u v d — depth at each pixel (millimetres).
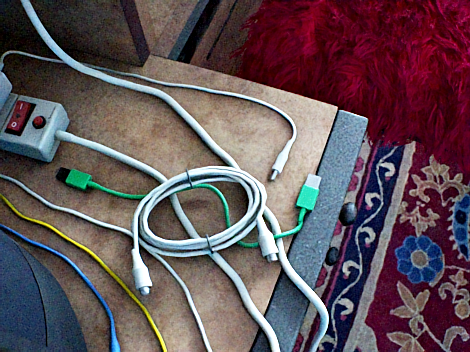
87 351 451
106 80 531
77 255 487
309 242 479
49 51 584
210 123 532
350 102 654
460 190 963
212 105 540
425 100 627
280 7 666
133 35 518
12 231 496
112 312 464
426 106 625
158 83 553
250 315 456
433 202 957
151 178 513
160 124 536
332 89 656
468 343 850
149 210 481
